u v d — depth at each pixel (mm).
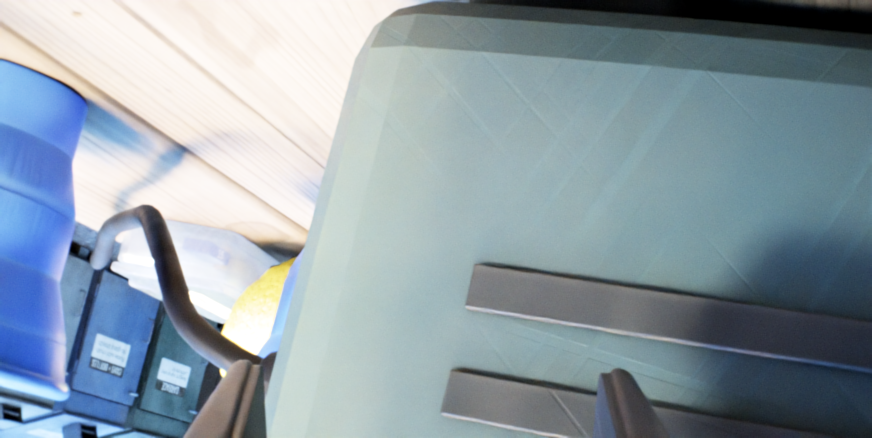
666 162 146
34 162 283
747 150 143
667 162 146
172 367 7137
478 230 152
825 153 139
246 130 300
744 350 135
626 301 141
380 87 164
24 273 278
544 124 153
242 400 106
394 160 159
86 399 6412
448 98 159
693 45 151
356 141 163
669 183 145
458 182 155
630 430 102
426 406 147
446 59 161
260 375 111
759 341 135
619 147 149
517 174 152
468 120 157
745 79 146
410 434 147
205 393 7598
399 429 148
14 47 274
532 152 153
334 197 162
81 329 6322
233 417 103
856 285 134
